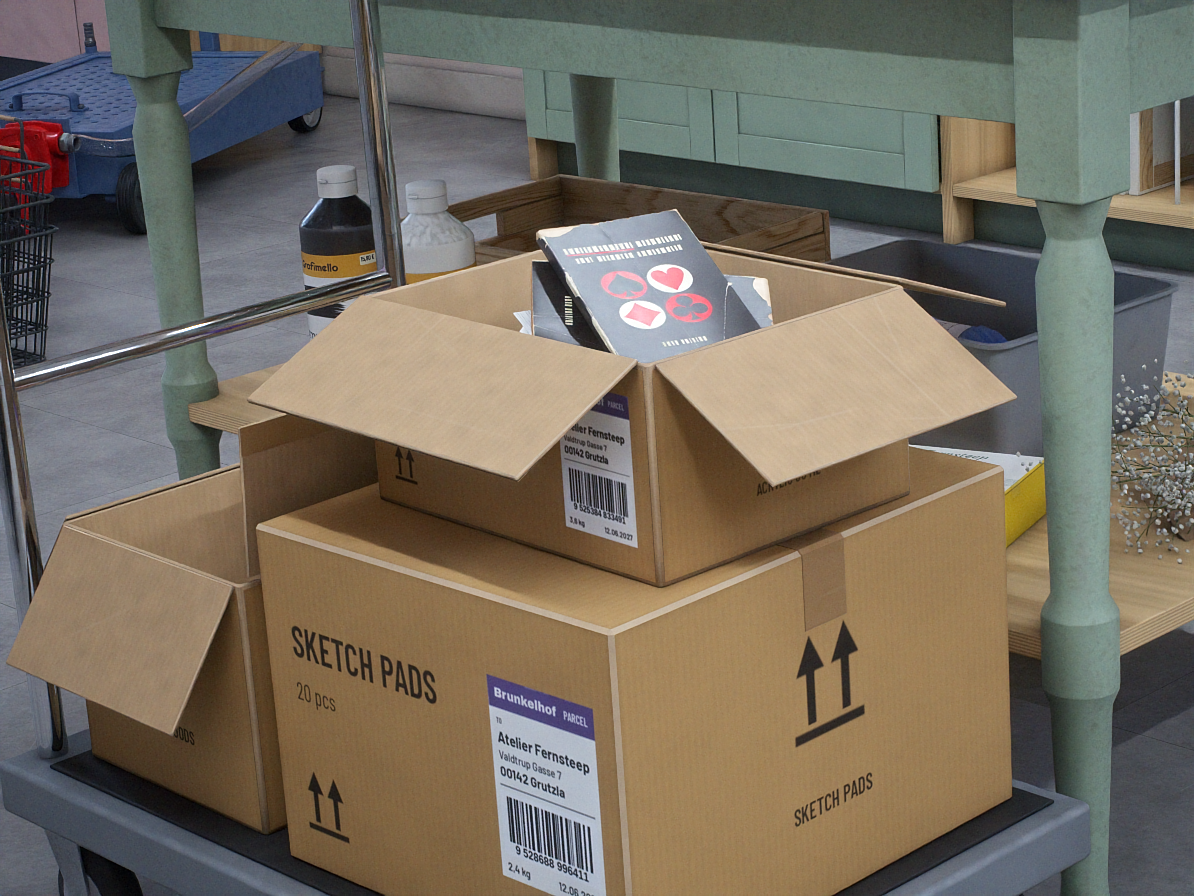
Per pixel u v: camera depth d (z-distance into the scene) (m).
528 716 1.813
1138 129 4.227
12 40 6.330
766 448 1.724
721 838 1.841
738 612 1.815
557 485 1.852
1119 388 2.595
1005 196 4.348
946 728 1.997
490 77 5.760
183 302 2.904
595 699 1.760
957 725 2.006
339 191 2.810
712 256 2.035
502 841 1.867
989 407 1.825
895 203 4.584
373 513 1.986
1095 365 2.050
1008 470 2.376
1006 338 2.786
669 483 1.785
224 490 2.306
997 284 2.783
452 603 1.840
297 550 1.951
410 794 1.929
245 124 5.322
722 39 2.241
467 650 1.841
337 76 6.131
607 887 1.800
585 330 1.873
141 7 2.796
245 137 5.324
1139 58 2.046
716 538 1.823
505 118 5.761
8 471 2.205
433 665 1.872
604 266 1.907
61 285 4.594
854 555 1.890
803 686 1.875
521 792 1.839
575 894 1.825
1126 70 2.006
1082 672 2.118
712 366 1.770
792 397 1.770
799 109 4.593
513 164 5.302
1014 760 2.546
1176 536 2.339
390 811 1.951
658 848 1.798
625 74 2.333
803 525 1.877
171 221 2.875
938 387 1.823
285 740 2.023
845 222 4.653
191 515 2.288
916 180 4.443
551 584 1.821
